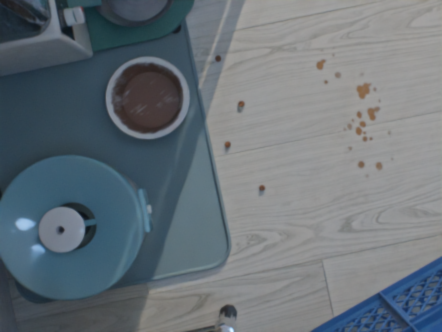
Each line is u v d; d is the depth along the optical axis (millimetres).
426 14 987
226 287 974
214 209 975
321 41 986
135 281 969
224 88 984
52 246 816
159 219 975
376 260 975
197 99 980
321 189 979
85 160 848
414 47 986
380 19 987
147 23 934
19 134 979
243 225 977
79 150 978
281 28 986
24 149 978
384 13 987
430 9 987
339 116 982
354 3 988
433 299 974
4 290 951
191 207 975
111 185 852
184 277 975
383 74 984
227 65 985
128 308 973
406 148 981
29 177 850
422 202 978
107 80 981
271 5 988
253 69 984
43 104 980
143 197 913
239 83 984
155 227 974
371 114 981
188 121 979
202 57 985
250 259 975
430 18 987
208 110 982
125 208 851
